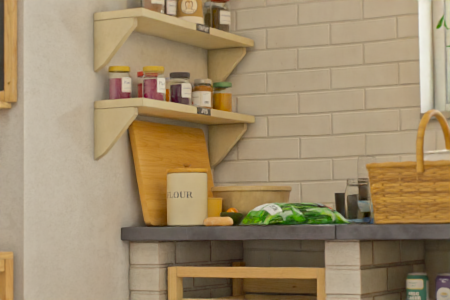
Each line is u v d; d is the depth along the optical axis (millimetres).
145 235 3588
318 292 3405
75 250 3423
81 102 3479
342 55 3972
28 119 3255
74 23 3465
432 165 3236
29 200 3244
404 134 3857
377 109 3905
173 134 3885
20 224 3223
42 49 3324
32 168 3261
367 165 3351
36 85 3293
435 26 3964
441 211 3230
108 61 3534
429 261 3796
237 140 4106
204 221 3578
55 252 3338
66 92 3416
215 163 4125
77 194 3443
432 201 3245
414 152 3838
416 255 3727
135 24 3492
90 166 3506
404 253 3632
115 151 3627
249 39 4075
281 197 3796
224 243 3984
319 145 3994
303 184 4013
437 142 3805
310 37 4030
